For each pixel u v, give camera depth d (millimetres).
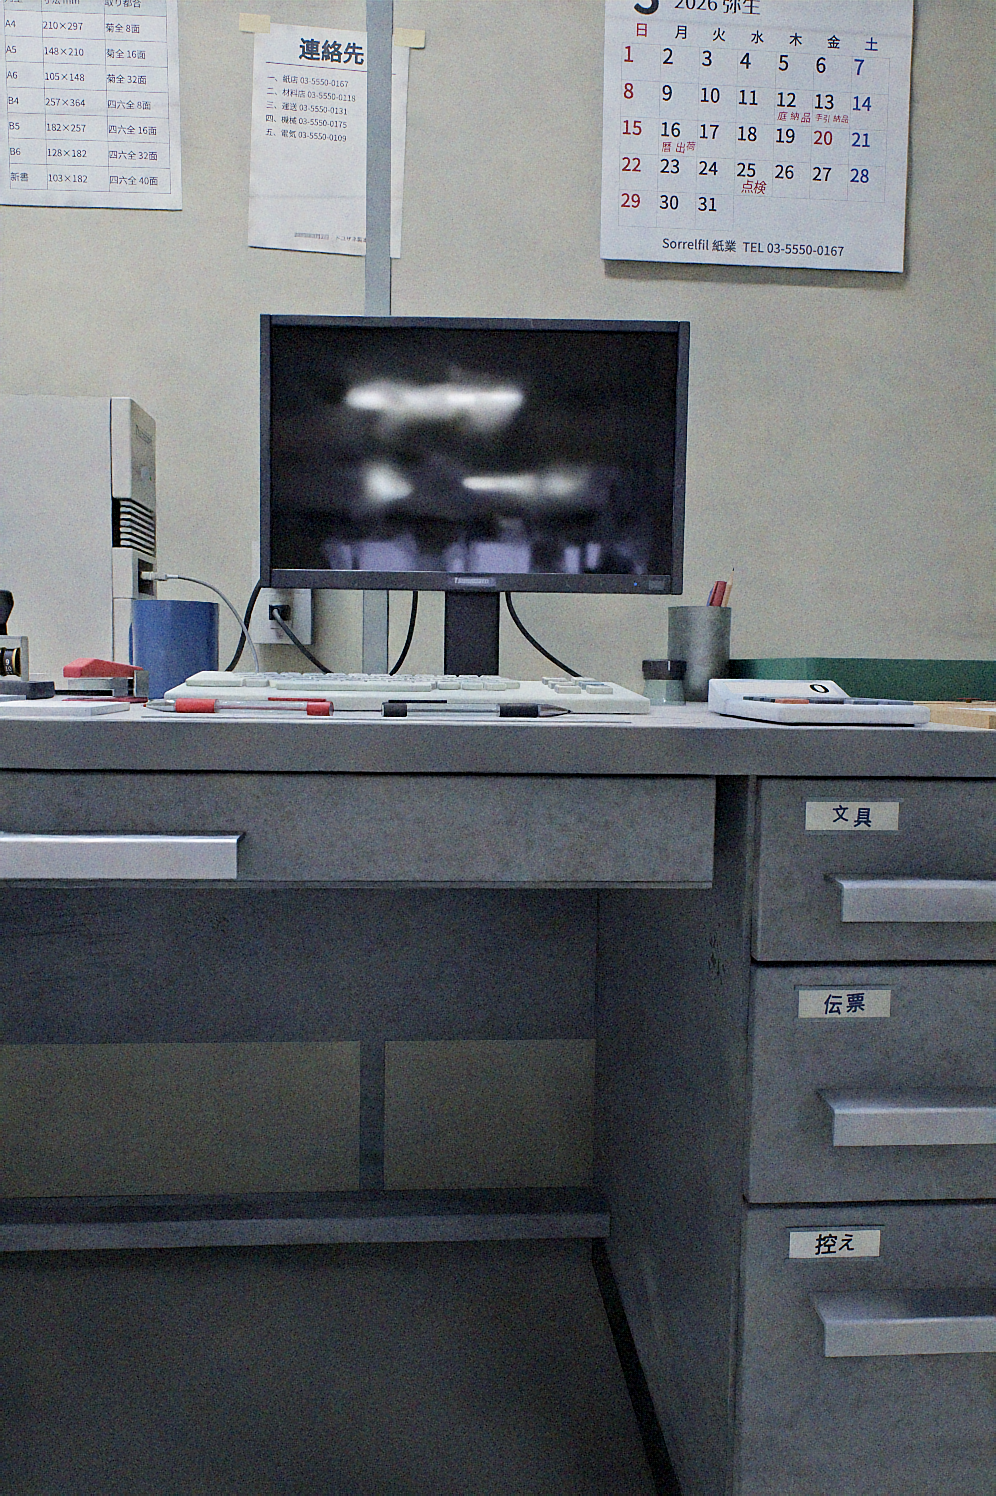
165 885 699
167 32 1278
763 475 1372
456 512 1140
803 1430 742
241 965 1304
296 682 843
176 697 809
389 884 710
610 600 1370
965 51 1350
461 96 1310
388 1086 1397
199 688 839
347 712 807
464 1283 1303
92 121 1280
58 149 1280
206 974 1301
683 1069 892
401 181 1311
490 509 1140
